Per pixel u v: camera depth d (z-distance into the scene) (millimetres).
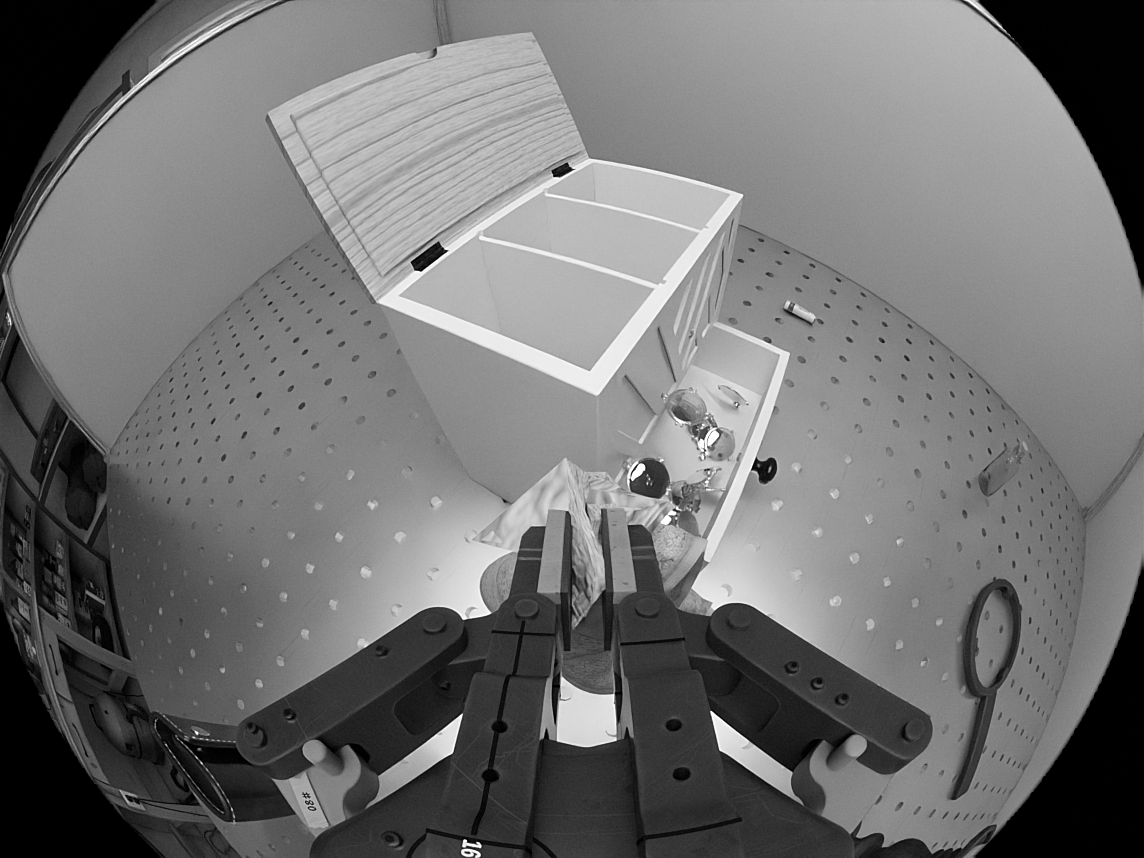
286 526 368
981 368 407
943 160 262
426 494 383
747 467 286
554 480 119
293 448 426
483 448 295
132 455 450
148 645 251
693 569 146
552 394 181
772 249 591
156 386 556
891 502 333
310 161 151
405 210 205
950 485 329
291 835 150
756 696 69
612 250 291
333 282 627
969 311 379
